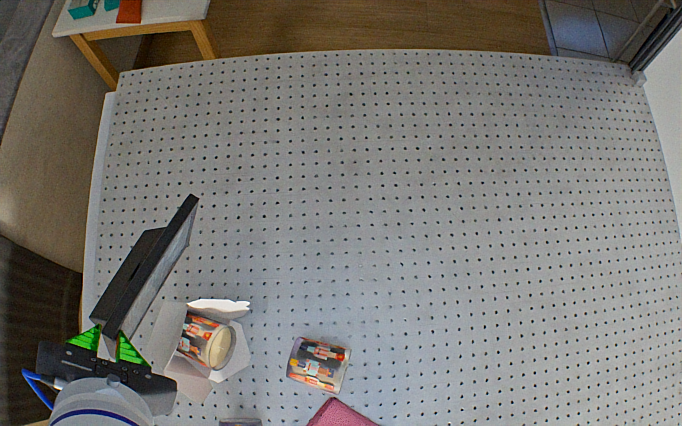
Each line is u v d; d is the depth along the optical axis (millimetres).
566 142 925
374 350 820
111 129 950
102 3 1211
